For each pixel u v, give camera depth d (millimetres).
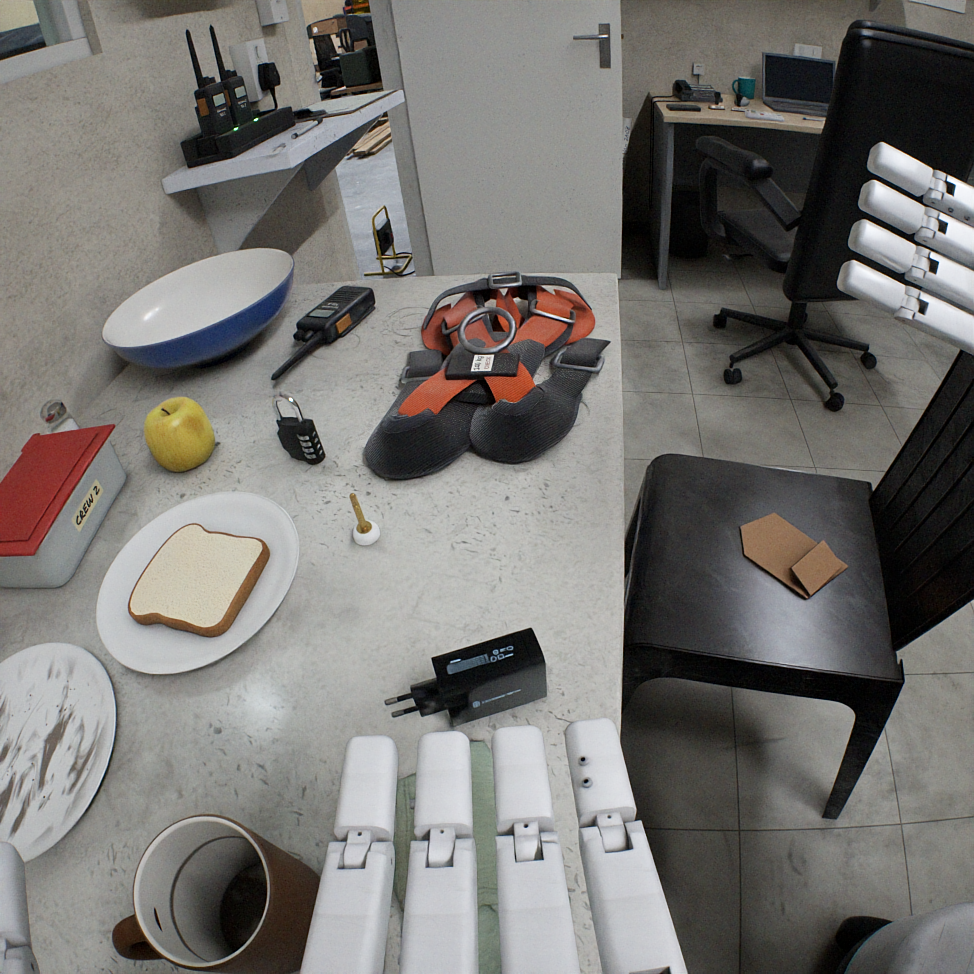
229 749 378
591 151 2059
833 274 1371
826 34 1925
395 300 838
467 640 429
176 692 413
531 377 572
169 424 558
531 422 535
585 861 118
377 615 452
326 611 458
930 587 638
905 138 1035
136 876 231
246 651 436
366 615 452
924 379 1800
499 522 509
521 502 523
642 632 758
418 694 354
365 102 1109
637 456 1640
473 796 330
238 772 365
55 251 658
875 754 975
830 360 1911
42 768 359
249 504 532
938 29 1740
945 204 202
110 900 297
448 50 1824
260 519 522
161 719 396
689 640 738
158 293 806
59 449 550
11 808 334
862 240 210
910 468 758
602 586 451
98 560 521
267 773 364
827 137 1080
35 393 661
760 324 1928
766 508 882
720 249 2643
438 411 556
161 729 390
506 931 100
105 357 787
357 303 777
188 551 492
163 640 439
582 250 2371
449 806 131
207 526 527
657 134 2225
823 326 2079
